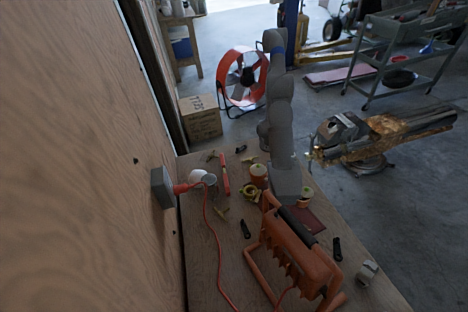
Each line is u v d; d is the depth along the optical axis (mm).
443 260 1552
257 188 888
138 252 394
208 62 4377
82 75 361
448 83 3017
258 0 7705
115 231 330
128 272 343
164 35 3378
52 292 205
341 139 1793
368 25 3848
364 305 603
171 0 3267
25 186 202
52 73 286
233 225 783
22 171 203
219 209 835
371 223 1744
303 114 2857
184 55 3755
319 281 470
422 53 2608
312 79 3213
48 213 217
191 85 3727
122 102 519
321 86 3149
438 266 1529
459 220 1734
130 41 818
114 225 331
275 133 594
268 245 607
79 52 378
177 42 3613
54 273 210
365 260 631
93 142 331
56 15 346
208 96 2617
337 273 420
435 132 2004
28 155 213
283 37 711
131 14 1541
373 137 1913
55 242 218
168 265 562
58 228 225
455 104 2701
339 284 434
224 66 2550
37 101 245
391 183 1993
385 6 3405
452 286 1456
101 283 273
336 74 3294
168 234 630
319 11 6052
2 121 200
